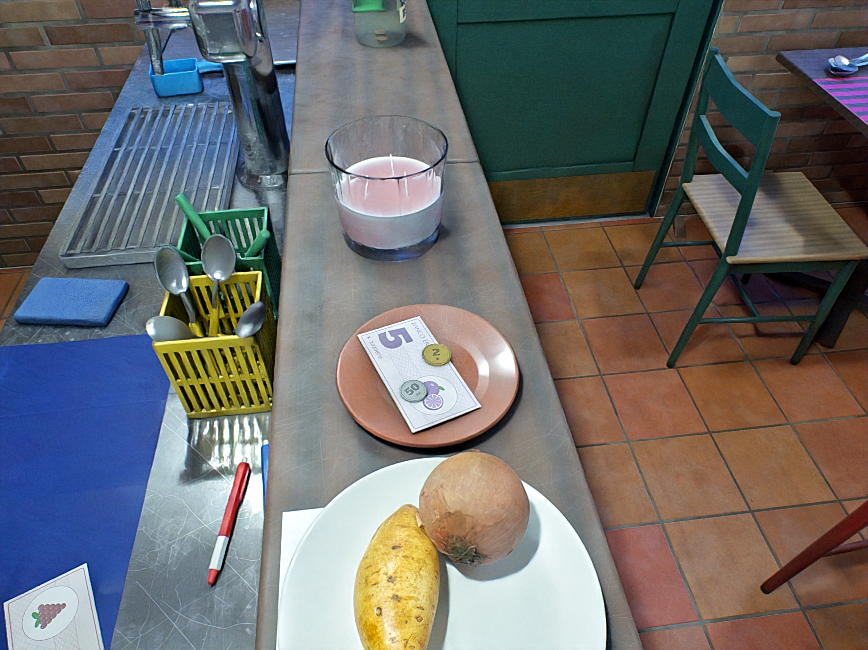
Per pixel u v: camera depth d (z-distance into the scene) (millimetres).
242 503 658
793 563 1357
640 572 1500
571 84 2070
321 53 1039
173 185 1037
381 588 364
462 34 1905
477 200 739
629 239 2409
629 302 2162
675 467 1703
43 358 800
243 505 657
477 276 643
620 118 2186
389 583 366
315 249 675
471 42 1927
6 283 2237
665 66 2052
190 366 667
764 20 1966
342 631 393
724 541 1554
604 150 2275
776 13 1956
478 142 2186
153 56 856
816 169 2430
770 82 2128
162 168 1069
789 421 1811
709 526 1582
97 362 796
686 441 1761
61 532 635
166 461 694
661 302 2161
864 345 2018
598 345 2020
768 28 1987
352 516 441
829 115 2255
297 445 499
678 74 2078
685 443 1757
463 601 406
